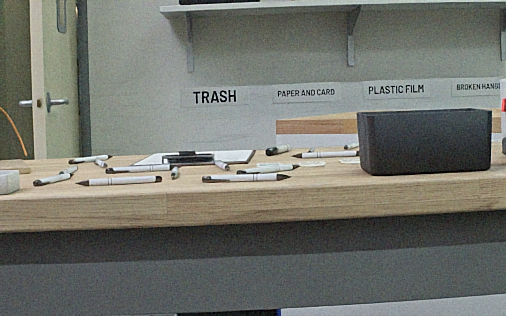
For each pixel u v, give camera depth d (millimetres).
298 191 1357
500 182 1366
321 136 2832
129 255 1409
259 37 4094
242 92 4099
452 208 1366
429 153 1424
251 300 1418
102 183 1457
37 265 1405
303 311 2901
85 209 1348
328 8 3863
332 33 4103
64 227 1349
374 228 1419
